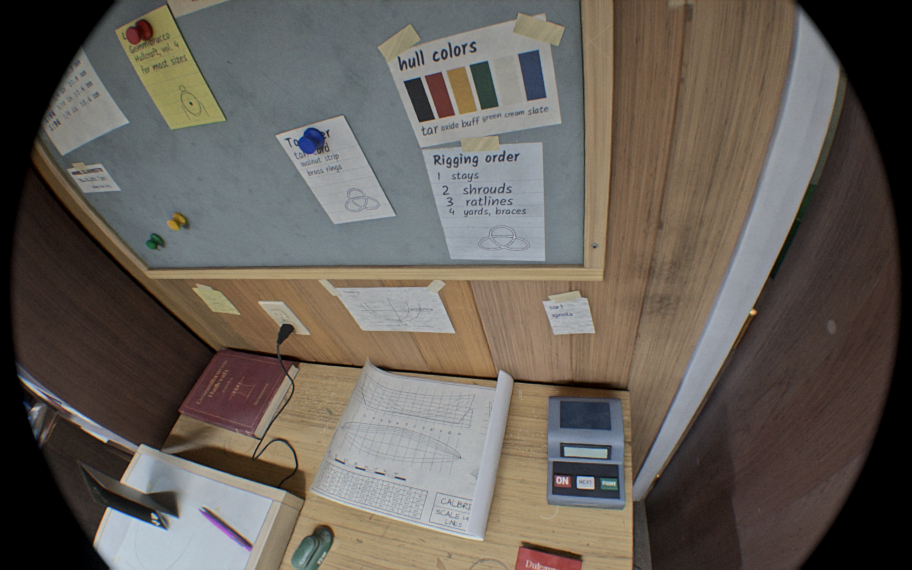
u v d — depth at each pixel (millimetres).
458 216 481
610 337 624
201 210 581
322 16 330
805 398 387
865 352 286
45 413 1207
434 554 601
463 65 342
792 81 279
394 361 860
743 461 543
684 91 325
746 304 485
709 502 678
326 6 322
